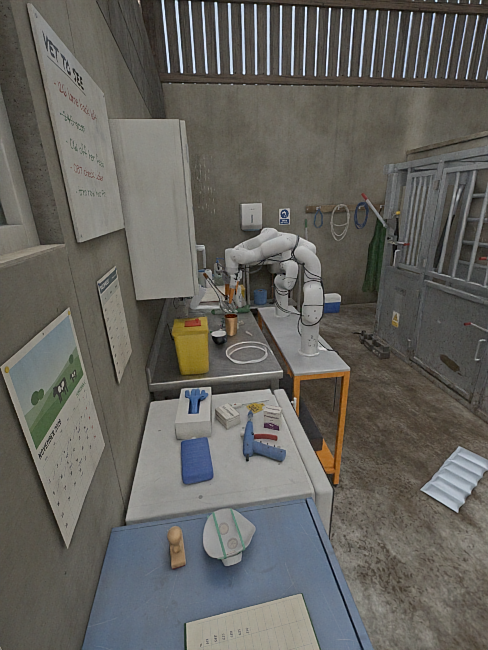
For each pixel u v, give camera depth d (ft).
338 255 16.231
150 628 1.906
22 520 1.385
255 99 13.300
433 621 4.275
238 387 4.809
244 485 3.051
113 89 3.850
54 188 1.977
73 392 1.974
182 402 3.965
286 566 2.209
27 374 1.486
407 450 7.184
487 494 6.067
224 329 6.307
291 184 14.692
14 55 1.711
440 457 6.963
